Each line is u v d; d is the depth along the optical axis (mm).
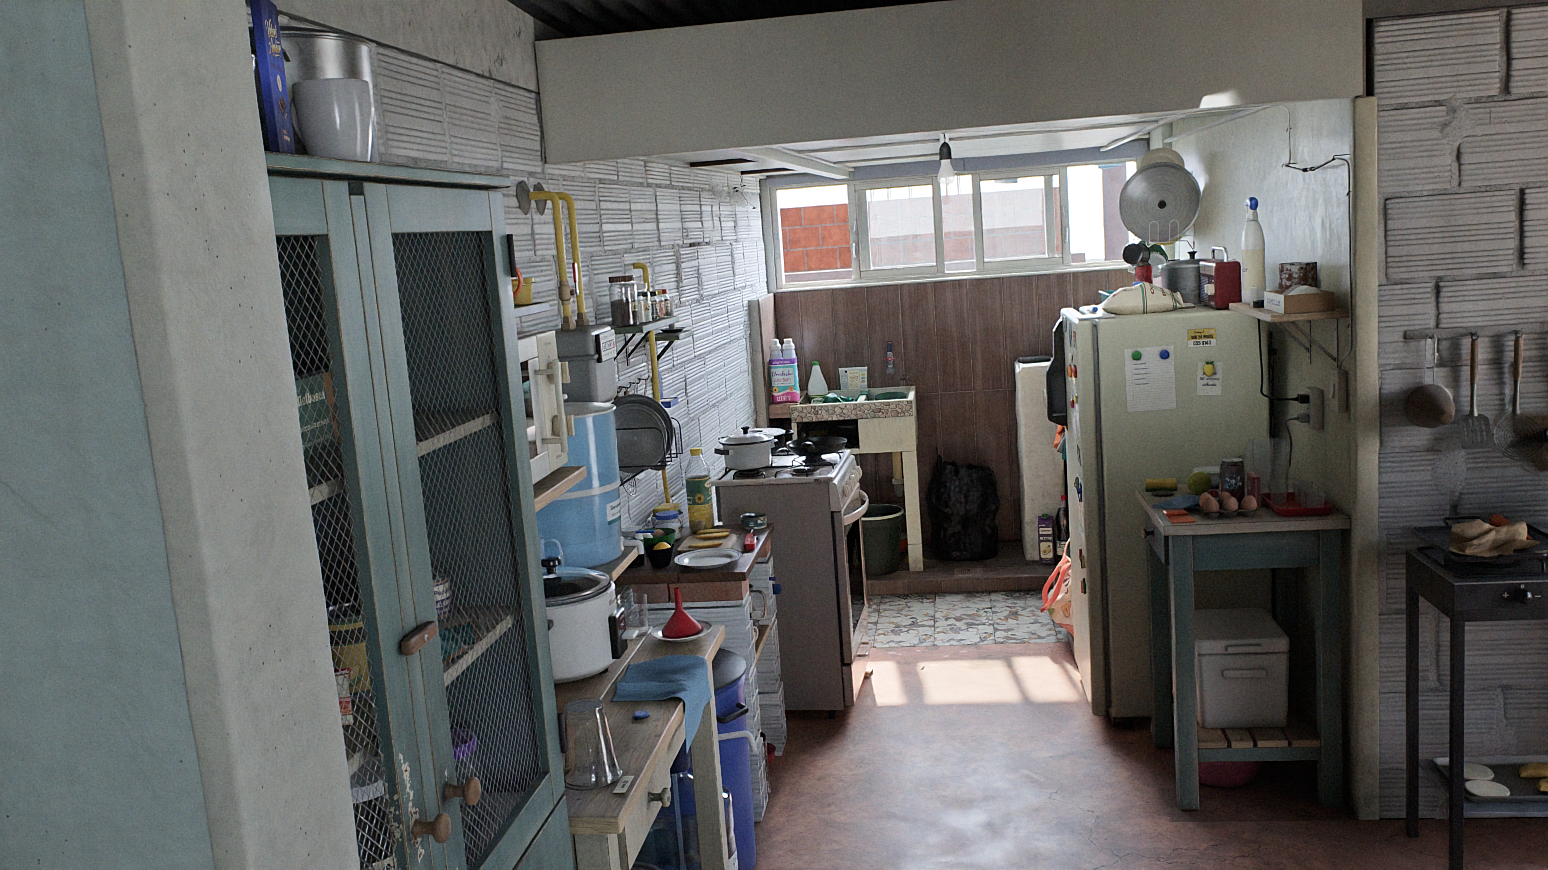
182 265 706
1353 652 3451
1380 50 3176
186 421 704
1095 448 4053
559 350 3231
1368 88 3238
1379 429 3327
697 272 5022
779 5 3521
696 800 2817
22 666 744
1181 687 3565
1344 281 3365
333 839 837
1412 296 3258
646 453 3636
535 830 1754
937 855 3468
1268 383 3961
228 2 766
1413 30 3158
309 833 807
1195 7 3148
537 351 2190
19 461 723
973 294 6304
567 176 3615
